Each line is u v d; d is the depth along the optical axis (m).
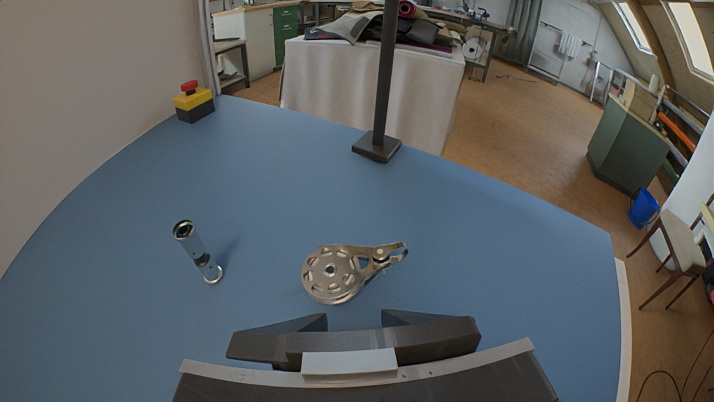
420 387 0.050
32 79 0.125
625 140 1.403
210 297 0.215
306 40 1.122
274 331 0.072
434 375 0.054
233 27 2.199
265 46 2.538
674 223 0.694
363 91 1.203
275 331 0.072
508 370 0.050
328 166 0.368
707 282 0.738
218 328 0.195
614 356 0.161
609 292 0.225
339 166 0.369
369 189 0.338
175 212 0.287
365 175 0.358
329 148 0.401
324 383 0.053
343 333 0.063
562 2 3.413
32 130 0.163
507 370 0.050
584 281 0.241
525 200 0.343
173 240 0.256
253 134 0.425
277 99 2.278
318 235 0.280
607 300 0.217
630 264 1.077
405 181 0.354
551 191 1.549
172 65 0.431
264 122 0.457
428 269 0.257
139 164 0.357
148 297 0.200
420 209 0.318
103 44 0.249
